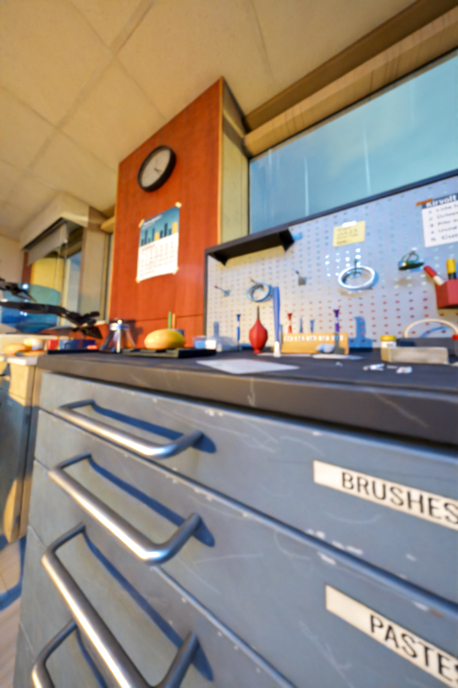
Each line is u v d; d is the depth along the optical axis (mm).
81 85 940
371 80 789
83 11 730
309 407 113
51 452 290
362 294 502
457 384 96
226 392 142
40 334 1238
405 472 91
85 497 165
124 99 993
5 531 606
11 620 457
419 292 445
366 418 99
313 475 110
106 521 143
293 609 110
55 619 243
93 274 1754
